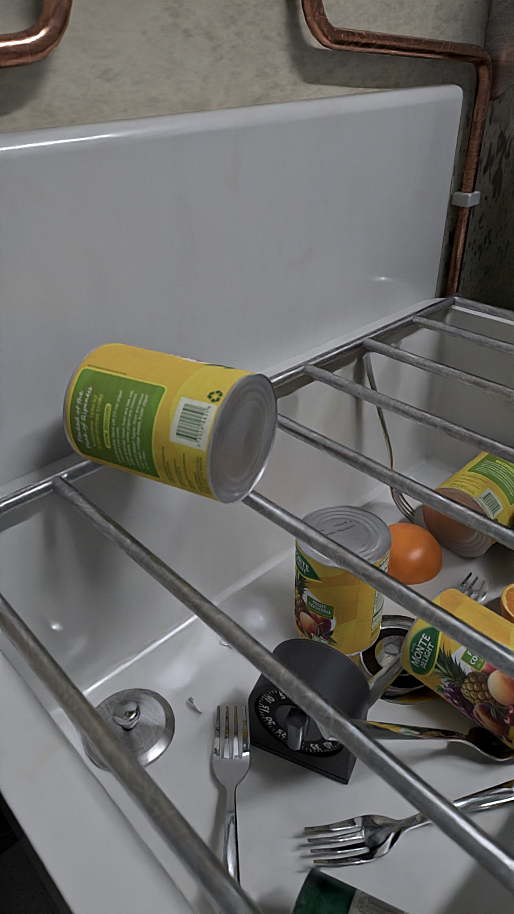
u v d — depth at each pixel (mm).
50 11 334
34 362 392
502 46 612
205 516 522
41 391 404
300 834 406
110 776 441
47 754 254
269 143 450
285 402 537
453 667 442
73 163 360
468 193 679
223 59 436
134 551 332
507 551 622
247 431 350
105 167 373
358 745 238
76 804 237
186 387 331
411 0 535
